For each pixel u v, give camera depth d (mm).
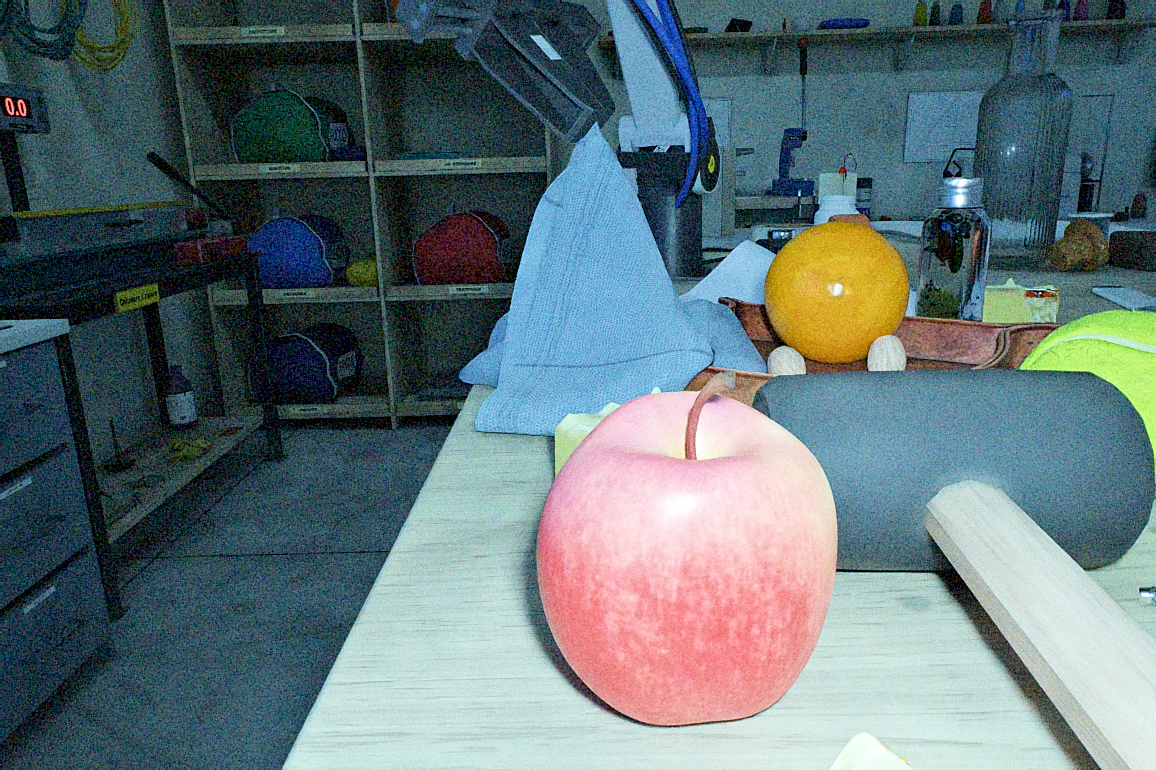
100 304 1950
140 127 3007
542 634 217
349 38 2974
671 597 156
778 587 160
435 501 307
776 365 426
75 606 1652
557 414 369
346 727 183
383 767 170
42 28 2276
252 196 3642
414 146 3672
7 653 1459
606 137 3663
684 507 155
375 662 206
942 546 206
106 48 2545
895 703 186
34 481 1539
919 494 216
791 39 3478
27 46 2274
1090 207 3410
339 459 3038
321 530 2430
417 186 3718
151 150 3079
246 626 1919
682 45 736
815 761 168
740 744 174
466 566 256
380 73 3258
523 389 392
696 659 161
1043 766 166
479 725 182
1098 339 272
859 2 3519
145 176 3031
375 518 2504
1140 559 249
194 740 1535
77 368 2596
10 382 1482
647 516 156
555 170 3638
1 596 1447
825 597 171
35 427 1545
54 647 1538
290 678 1715
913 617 220
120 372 2834
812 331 448
